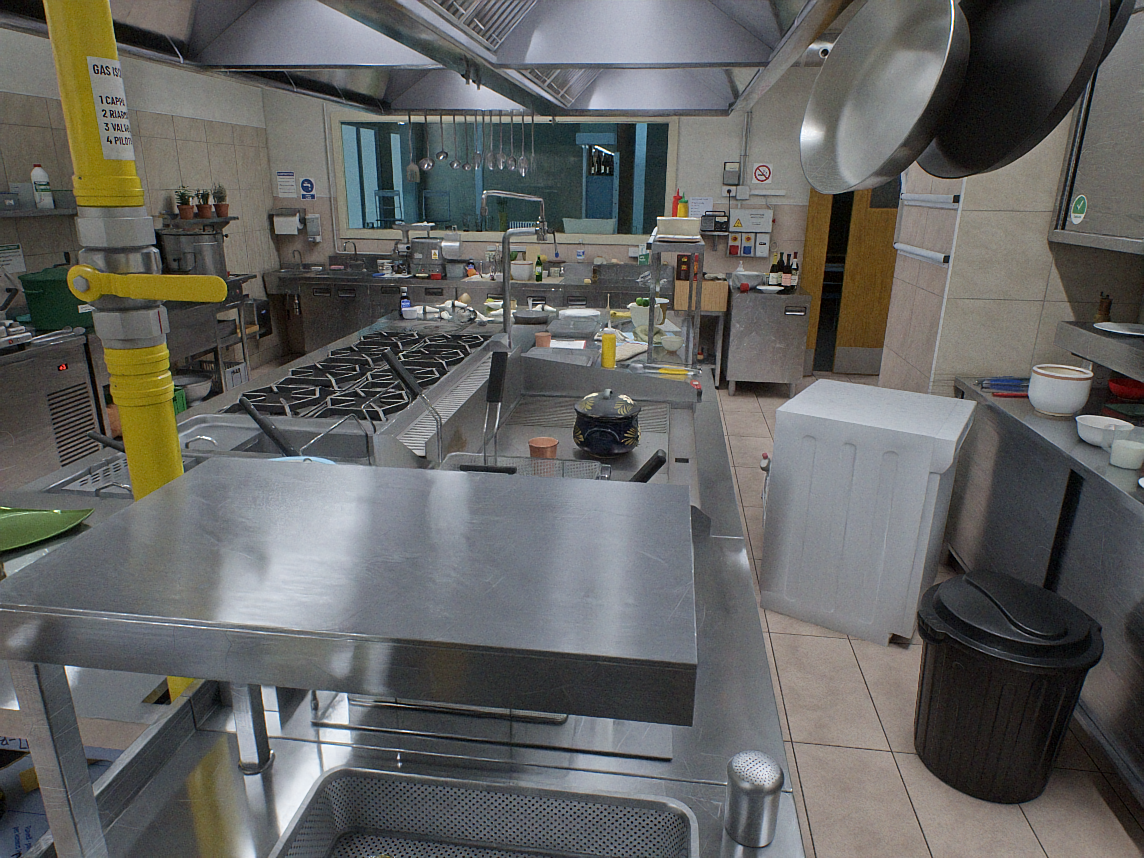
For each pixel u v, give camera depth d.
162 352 1.077
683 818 1.007
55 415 3.964
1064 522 2.490
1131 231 2.618
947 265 3.284
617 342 4.091
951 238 3.259
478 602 0.647
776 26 2.490
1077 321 3.097
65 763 0.713
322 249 7.383
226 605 0.638
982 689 2.103
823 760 2.352
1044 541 2.582
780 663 2.828
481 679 0.598
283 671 0.620
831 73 1.824
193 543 0.745
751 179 6.694
